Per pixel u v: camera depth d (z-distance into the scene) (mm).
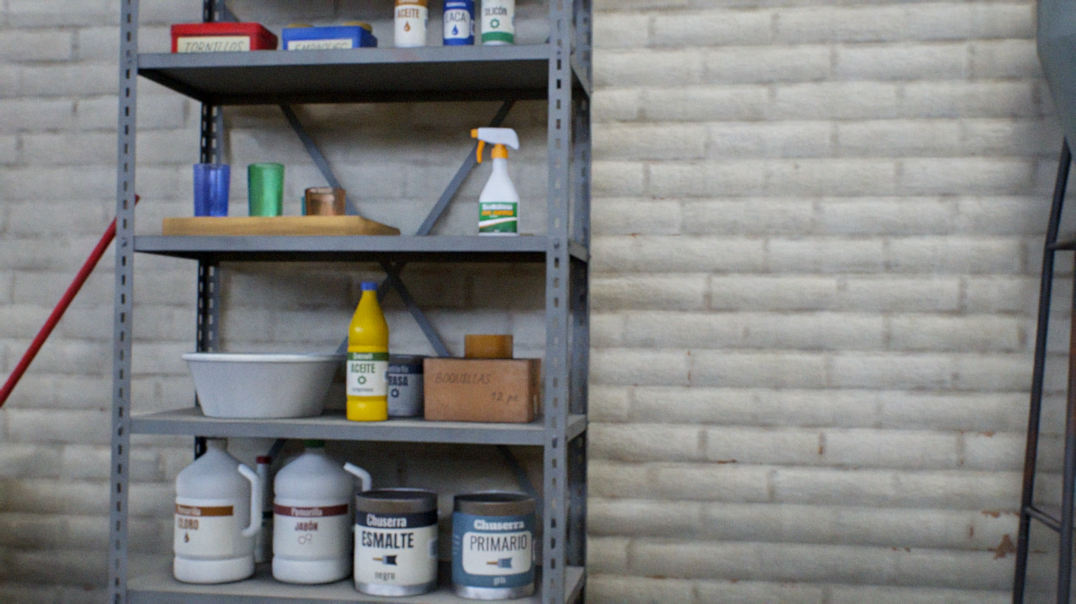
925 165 2532
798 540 2556
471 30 2384
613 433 2618
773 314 2577
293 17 2761
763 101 2590
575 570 2557
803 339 2563
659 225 2616
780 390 2572
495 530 2270
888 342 2540
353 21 2741
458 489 2673
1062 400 2481
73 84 2838
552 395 2207
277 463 2740
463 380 2363
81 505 2807
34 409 2837
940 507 2514
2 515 2841
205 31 2417
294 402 2398
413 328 2694
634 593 2604
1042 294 2369
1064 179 2342
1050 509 2333
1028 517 2389
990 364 2502
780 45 2592
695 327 2597
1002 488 2491
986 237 2515
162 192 2797
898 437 2526
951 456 2508
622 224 2629
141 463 2785
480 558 2272
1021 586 2396
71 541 2806
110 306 2814
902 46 2550
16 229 2851
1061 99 2263
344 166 2734
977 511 2503
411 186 2704
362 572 2313
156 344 2793
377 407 2336
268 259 2723
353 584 2392
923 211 2531
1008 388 2499
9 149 2859
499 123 2658
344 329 2720
